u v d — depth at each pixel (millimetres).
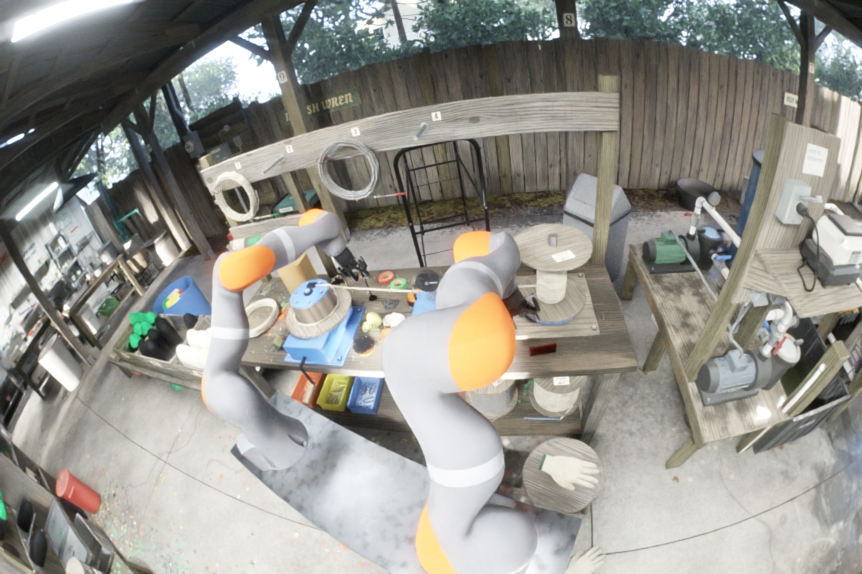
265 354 1351
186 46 2166
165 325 2091
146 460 1711
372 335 1337
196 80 17176
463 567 451
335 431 1172
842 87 2269
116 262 3411
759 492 956
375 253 3333
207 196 3960
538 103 1006
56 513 770
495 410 1567
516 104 1022
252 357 1349
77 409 2154
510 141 3327
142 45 1573
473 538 479
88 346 3150
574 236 1115
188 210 3685
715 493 1081
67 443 1748
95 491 1386
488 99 1025
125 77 2198
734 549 805
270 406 1017
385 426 1640
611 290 1278
